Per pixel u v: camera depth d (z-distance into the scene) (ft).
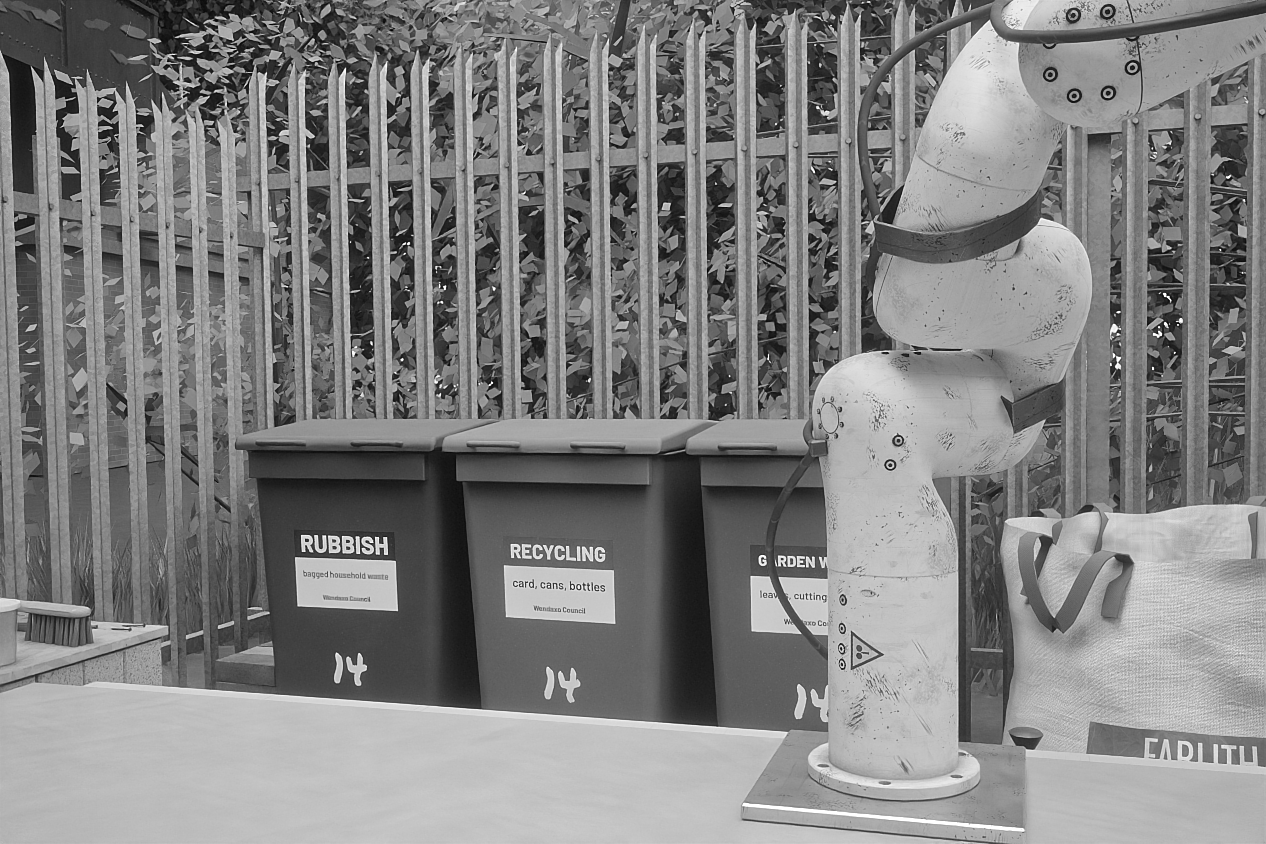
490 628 10.676
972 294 2.758
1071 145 11.399
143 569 12.236
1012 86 2.626
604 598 10.283
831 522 3.032
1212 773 3.187
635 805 3.004
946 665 2.970
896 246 2.772
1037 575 9.517
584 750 3.445
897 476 2.896
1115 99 2.284
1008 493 11.698
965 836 2.746
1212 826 2.822
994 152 2.611
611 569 10.237
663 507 10.152
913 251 2.745
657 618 10.212
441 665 11.014
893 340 11.995
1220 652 8.539
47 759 3.423
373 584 10.988
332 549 11.072
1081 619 9.088
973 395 2.979
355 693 11.148
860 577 2.955
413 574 10.871
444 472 10.871
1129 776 3.172
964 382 2.980
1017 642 9.707
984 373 3.027
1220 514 10.640
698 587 11.166
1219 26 2.167
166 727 3.721
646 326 12.777
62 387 11.214
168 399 12.545
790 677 9.856
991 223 2.675
